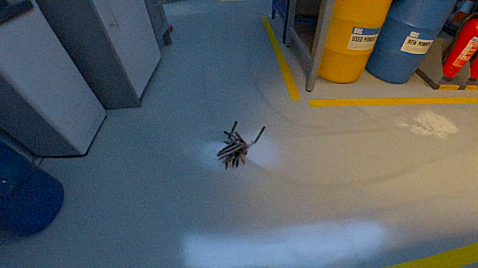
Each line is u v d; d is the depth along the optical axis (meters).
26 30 0.539
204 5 2.509
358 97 1.100
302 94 1.120
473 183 0.692
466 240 0.547
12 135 0.696
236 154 0.830
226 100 1.097
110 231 0.628
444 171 0.744
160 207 0.697
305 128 0.945
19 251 0.553
